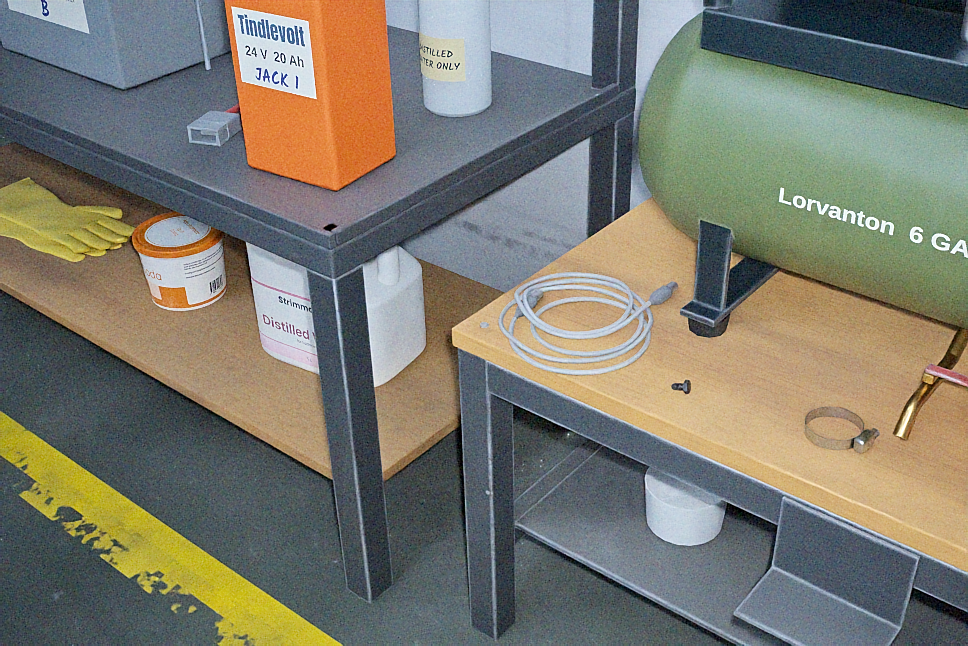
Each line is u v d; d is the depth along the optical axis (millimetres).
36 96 1286
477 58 1168
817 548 803
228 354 1381
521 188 1457
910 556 753
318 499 1330
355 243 980
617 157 1279
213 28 1355
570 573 1219
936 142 763
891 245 798
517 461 1379
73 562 1251
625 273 1034
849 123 796
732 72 850
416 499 1326
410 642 1144
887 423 839
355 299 1008
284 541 1272
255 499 1333
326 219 1008
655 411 860
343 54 1001
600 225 1334
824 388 878
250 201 1011
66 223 1653
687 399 871
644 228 1105
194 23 1331
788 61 807
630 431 879
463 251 1581
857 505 768
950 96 743
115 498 1340
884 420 842
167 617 1180
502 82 1278
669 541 1063
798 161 819
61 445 1428
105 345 1418
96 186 1793
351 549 1163
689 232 941
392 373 1318
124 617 1181
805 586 821
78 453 1413
